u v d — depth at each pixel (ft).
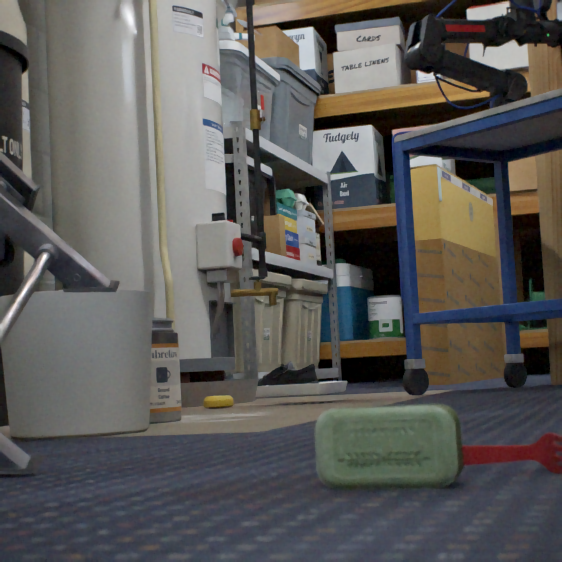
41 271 4.267
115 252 9.938
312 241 15.988
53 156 10.462
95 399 5.559
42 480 3.079
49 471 3.377
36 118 11.517
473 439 3.779
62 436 5.534
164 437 4.911
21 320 5.596
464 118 8.733
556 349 10.192
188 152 10.197
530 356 19.860
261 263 11.154
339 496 2.325
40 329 5.548
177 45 10.232
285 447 3.875
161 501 2.408
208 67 10.518
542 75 10.377
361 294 17.604
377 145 17.113
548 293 10.243
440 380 12.850
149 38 10.117
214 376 10.828
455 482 2.475
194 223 10.164
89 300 5.560
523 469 2.682
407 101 16.546
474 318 8.695
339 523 1.924
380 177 17.150
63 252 4.465
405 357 20.541
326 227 16.734
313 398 10.442
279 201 15.227
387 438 2.399
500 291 15.968
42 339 5.546
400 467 2.388
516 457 2.637
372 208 16.611
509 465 2.800
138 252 9.928
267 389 11.529
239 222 12.931
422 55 8.830
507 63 15.990
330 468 2.441
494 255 15.750
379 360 20.686
